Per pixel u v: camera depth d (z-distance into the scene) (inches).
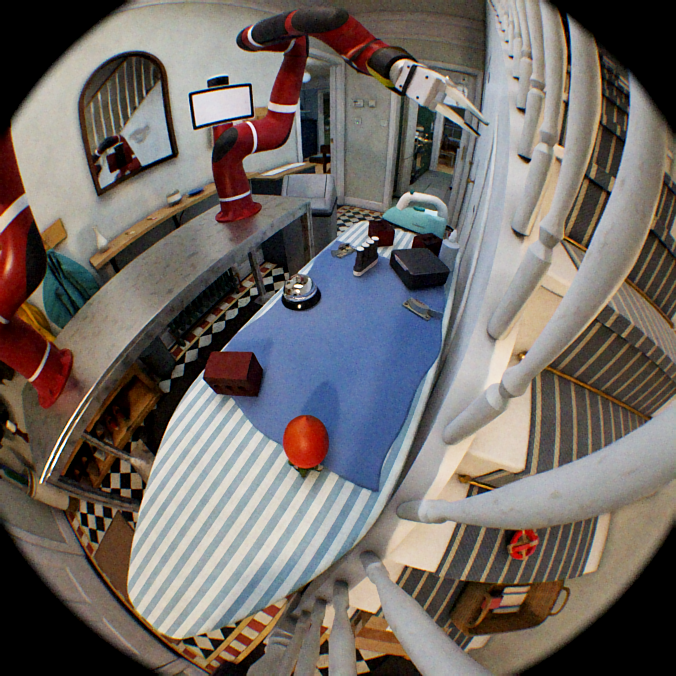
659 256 6.71
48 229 17.43
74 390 12.97
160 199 40.62
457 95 7.92
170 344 58.61
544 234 6.34
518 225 9.79
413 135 112.41
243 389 13.19
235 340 16.71
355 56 9.55
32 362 9.23
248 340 16.73
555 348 4.78
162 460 10.52
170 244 29.63
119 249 30.59
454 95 8.06
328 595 13.39
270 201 38.12
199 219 35.25
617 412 11.14
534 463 10.63
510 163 10.12
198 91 16.95
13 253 4.50
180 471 10.29
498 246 10.74
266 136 25.43
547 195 13.38
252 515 9.24
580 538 8.86
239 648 11.12
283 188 55.31
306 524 9.14
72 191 19.56
